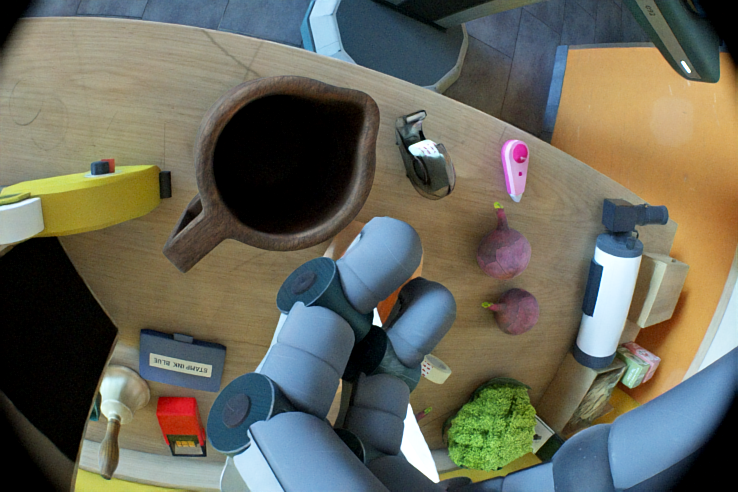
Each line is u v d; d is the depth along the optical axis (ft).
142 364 1.192
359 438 0.193
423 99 1.327
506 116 4.931
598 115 4.197
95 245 1.059
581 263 1.968
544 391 2.293
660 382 2.762
